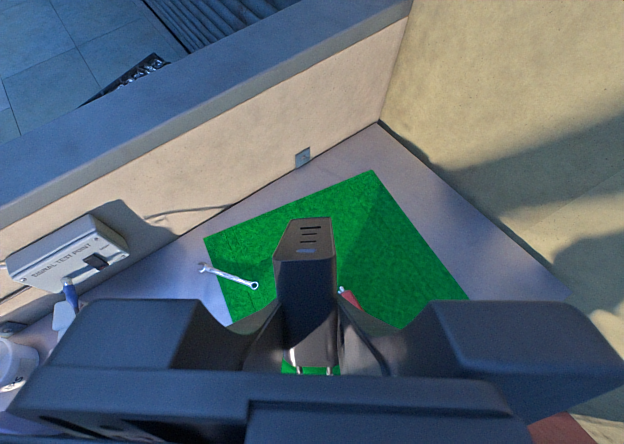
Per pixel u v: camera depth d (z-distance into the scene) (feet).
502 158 1.568
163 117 1.270
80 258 1.407
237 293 1.731
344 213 1.885
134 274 1.855
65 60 7.246
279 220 1.906
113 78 6.792
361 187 1.954
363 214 1.870
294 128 1.757
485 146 1.613
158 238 1.849
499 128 1.494
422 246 1.749
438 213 1.842
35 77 7.071
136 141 1.248
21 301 1.608
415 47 1.643
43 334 1.747
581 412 2.110
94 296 1.818
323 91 1.649
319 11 1.484
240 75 1.338
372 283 1.684
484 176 1.722
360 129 2.181
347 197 1.932
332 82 1.634
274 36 1.433
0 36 7.960
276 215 1.924
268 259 1.802
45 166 1.214
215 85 1.325
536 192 1.514
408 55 1.709
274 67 1.349
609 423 1.946
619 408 1.812
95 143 1.242
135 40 7.330
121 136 1.246
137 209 1.558
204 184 1.698
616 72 1.038
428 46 1.576
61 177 1.190
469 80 1.490
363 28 1.456
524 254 1.689
